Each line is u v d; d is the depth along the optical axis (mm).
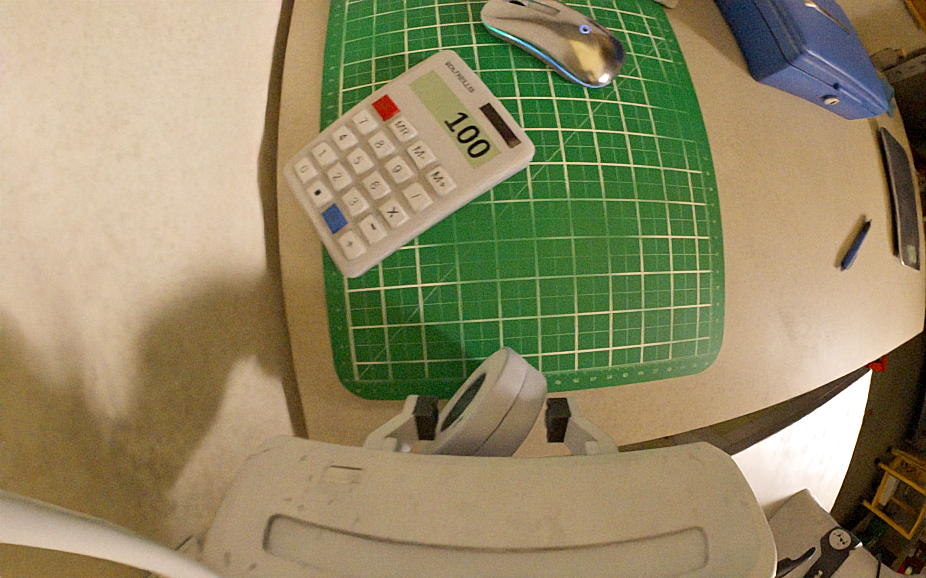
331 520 87
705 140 179
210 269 167
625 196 192
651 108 180
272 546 77
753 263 189
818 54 82
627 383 207
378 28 188
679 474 88
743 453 226
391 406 225
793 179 173
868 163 144
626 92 181
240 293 197
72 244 71
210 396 158
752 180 180
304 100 202
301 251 216
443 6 182
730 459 86
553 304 205
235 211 191
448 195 185
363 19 187
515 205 199
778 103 163
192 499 123
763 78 151
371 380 220
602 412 213
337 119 200
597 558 71
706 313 195
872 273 165
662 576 59
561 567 70
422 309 212
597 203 194
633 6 166
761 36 122
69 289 71
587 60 163
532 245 201
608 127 186
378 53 191
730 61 164
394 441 130
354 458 112
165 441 117
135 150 99
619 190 191
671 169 185
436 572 73
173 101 117
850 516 899
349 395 226
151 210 117
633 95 180
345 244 194
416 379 218
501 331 209
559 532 79
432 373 216
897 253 149
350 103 198
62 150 56
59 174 58
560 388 211
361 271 200
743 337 197
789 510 215
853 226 164
